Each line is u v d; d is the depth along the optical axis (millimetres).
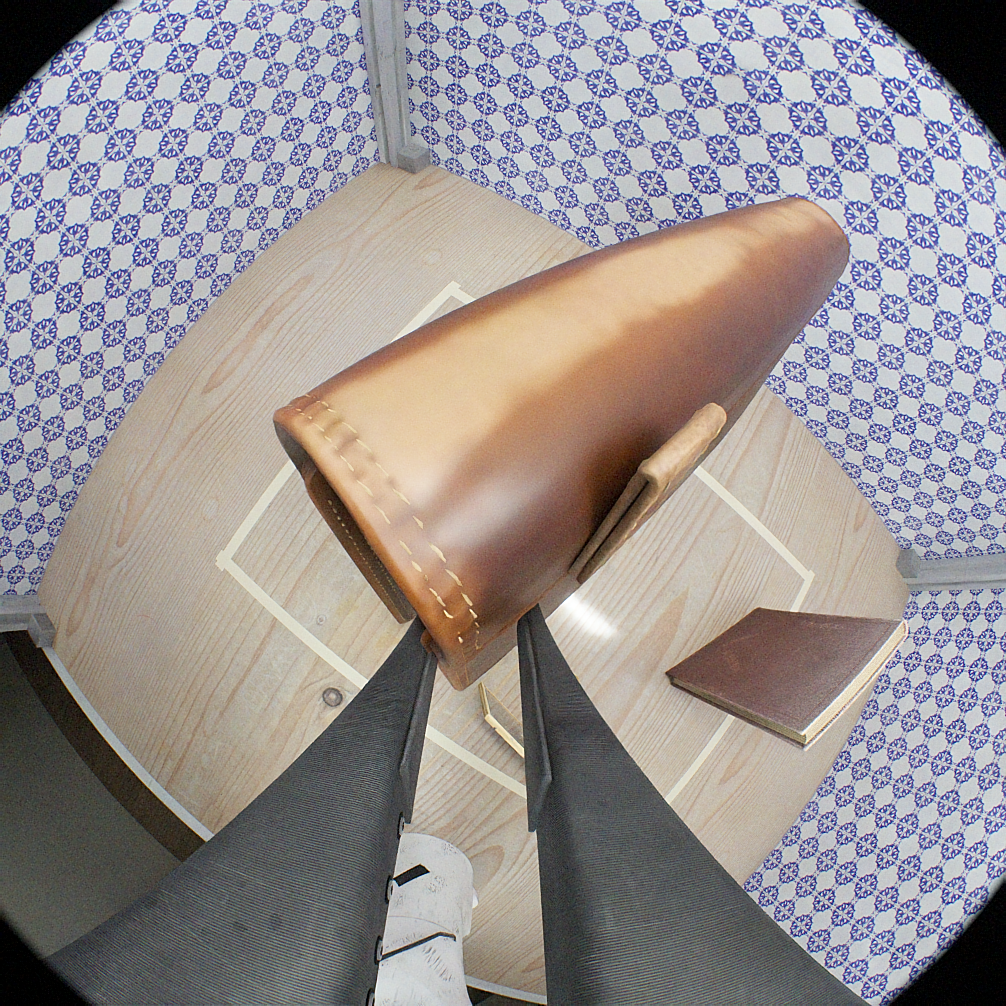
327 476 54
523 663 90
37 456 327
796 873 360
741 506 497
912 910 136
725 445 506
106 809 936
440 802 429
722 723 461
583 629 465
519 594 69
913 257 205
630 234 464
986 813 134
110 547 433
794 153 221
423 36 290
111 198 226
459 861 403
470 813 429
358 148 473
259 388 474
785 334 105
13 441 277
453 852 409
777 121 203
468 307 75
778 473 509
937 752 282
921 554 474
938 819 207
